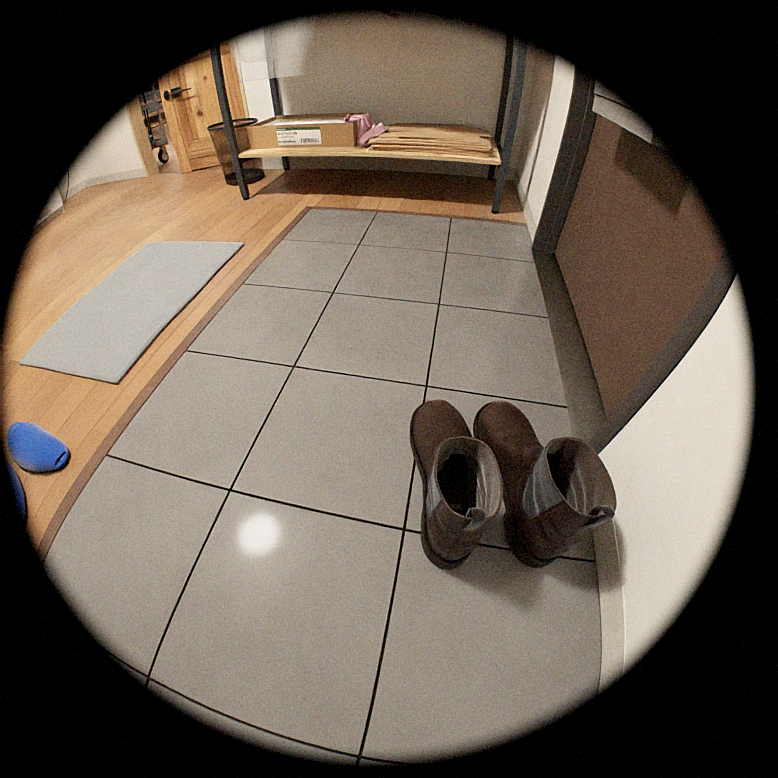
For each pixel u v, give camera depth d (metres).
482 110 1.398
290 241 1.146
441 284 0.955
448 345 0.772
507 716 0.335
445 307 0.870
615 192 0.653
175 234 1.245
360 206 1.351
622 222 0.620
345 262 1.036
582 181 0.848
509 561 0.464
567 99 0.801
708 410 0.295
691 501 0.297
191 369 0.736
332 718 0.343
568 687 0.349
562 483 0.452
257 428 0.627
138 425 0.634
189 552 0.477
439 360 0.740
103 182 2.013
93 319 0.875
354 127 1.257
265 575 0.458
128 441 0.609
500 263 1.022
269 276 0.992
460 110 1.419
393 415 0.642
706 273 0.373
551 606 0.420
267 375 0.719
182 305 0.889
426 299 0.896
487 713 0.341
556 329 0.800
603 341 0.667
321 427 0.627
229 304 0.900
